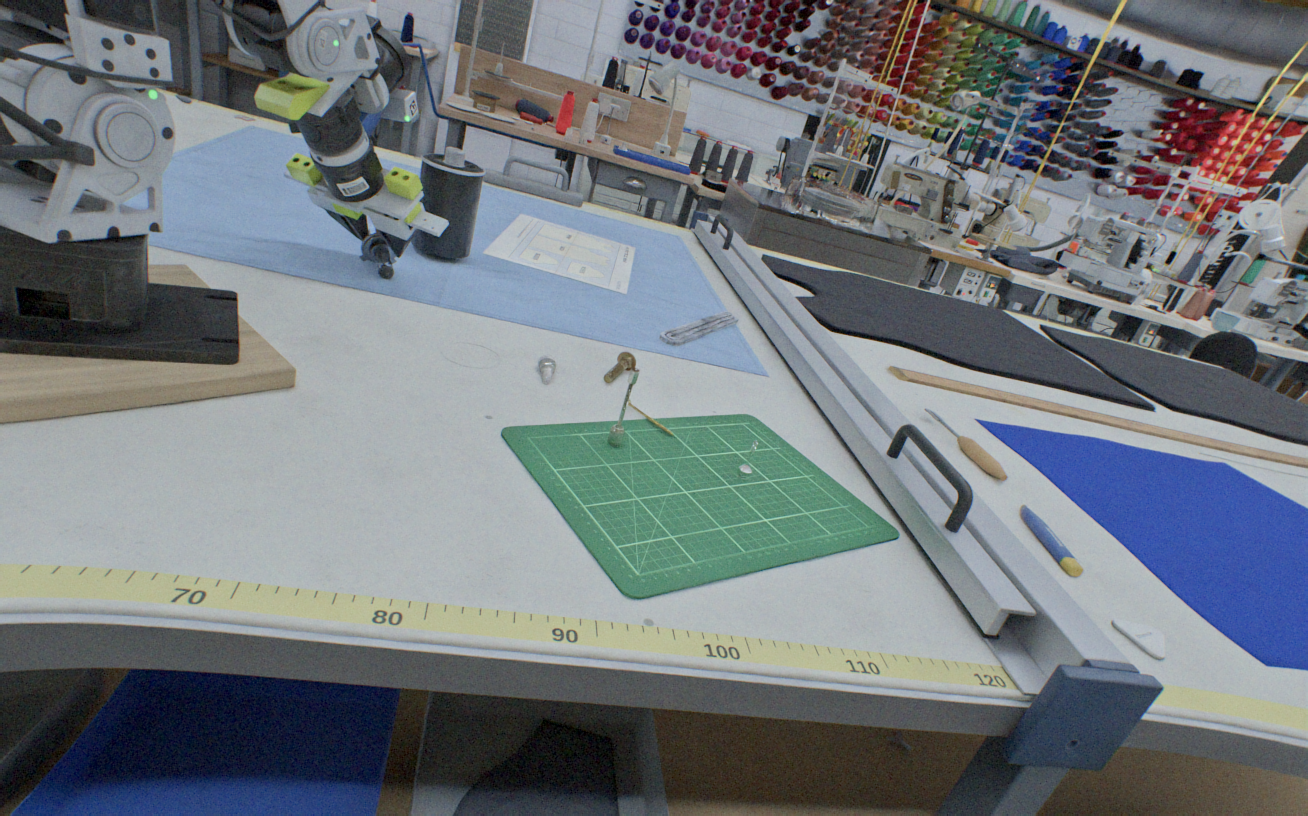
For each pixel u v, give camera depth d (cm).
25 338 50.6
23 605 36.4
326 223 97.4
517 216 129.9
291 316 71.0
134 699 99.4
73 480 44.0
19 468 43.9
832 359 95.0
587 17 455.4
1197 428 134.9
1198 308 396.3
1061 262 374.5
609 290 107.2
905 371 111.8
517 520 52.7
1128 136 542.5
